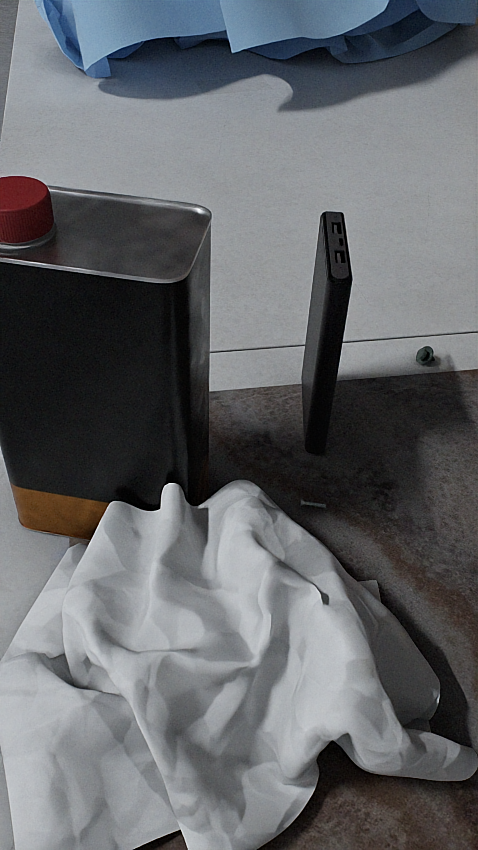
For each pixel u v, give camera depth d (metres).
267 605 0.343
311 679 0.322
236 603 0.362
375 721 0.307
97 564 0.391
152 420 0.378
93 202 0.367
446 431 0.536
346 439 0.527
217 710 0.336
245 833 0.322
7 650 0.390
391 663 0.362
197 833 0.317
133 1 0.873
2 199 0.328
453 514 0.483
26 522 0.458
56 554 0.451
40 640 0.393
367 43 1.076
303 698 0.321
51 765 0.329
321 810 0.353
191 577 0.380
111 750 0.344
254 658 0.334
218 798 0.320
